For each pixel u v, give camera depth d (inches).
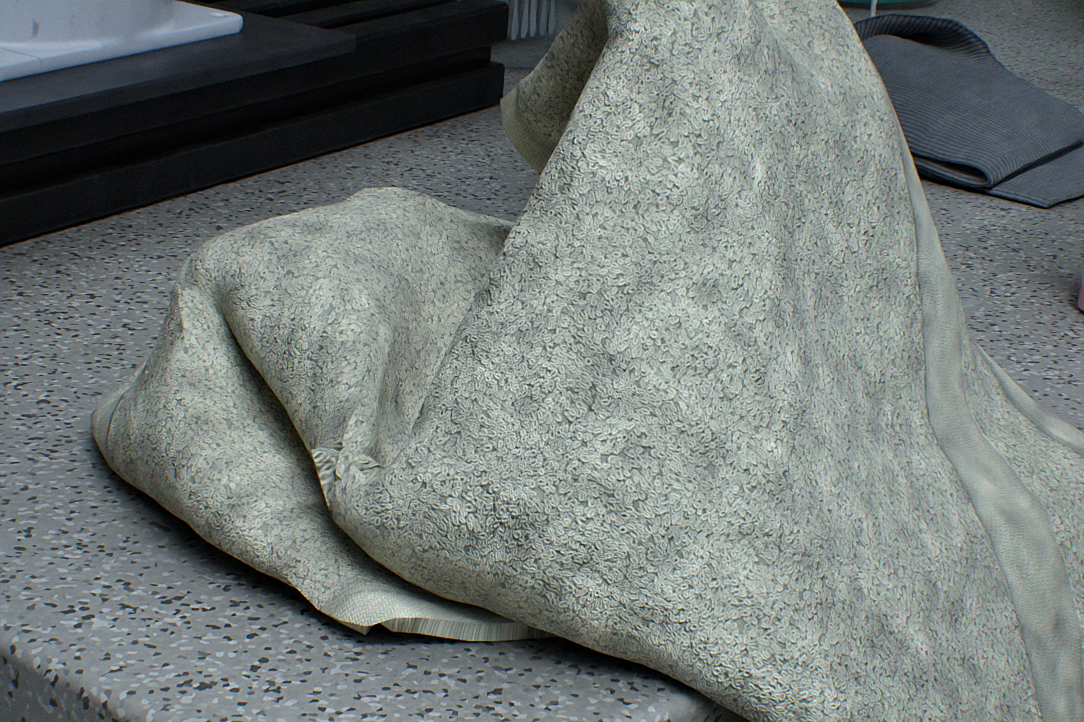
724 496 19.73
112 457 22.65
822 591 20.08
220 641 20.03
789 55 21.84
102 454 23.65
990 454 23.83
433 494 19.59
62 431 24.14
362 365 21.01
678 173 20.07
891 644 20.68
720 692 19.67
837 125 22.22
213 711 18.88
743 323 20.14
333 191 33.21
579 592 19.53
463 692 19.49
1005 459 23.94
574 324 19.68
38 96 29.13
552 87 22.07
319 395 21.18
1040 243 33.43
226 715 18.84
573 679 19.86
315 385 21.23
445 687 19.55
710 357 19.89
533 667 20.01
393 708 19.14
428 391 20.22
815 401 20.79
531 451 19.50
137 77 30.47
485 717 19.12
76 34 30.83
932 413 23.31
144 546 21.69
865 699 20.20
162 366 22.06
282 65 32.59
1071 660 23.53
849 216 22.24
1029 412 25.17
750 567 19.71
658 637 19.57
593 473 19.48
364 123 35.55
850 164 22.33
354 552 20.66
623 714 19.35
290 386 21.42
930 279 23.47
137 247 30.09
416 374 22.32
